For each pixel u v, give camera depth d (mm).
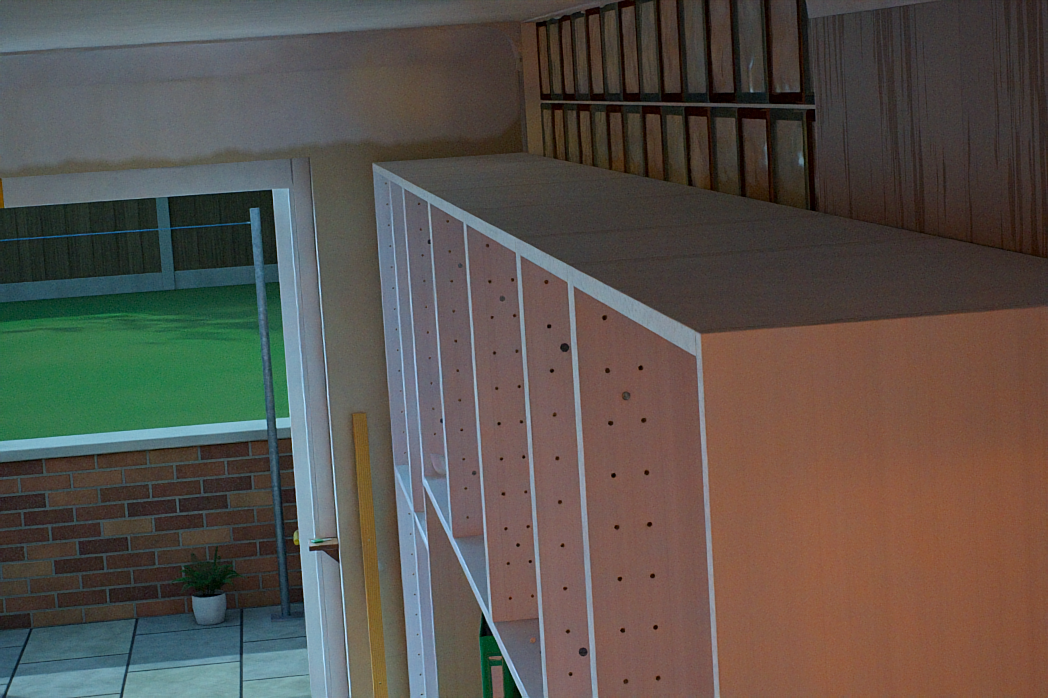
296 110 5246
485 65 5291
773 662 1498
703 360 1466
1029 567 1513
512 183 3725
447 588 4329
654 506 2074
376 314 5330
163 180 5334
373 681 5347
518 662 2874
